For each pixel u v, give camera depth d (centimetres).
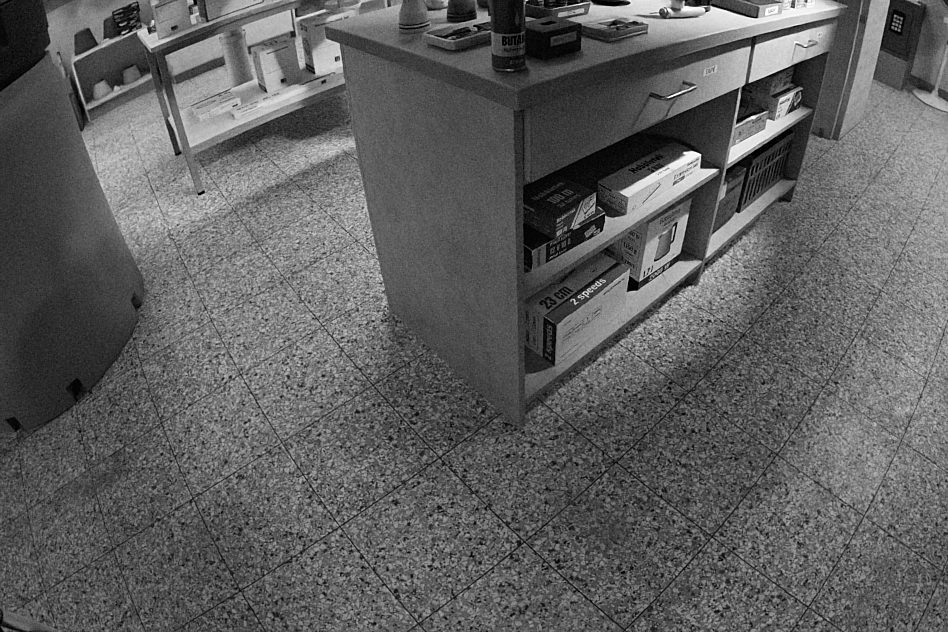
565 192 115.0
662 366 149.9
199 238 196.5
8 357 106.9
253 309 166.4
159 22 173.4
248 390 141.8
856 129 277.2
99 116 326.6
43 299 114.5
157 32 175.3
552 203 111.9
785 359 150.3
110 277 145.1
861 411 134.5
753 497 118.2
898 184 231.2
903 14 310.3
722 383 144.7
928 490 112.5
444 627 96.9
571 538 113.0
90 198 135.1
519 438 133.2
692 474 124.2
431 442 132.0
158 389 139.7
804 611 94.6
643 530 113.8
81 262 129.1
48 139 109.1
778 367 148.2
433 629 96.4
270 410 137.2
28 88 97.9
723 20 110.8
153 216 210.6
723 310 166.0
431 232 119.4
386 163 120.6
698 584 102.9
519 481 124.1
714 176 144.9
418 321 152.3
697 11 108.9
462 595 102.6
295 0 204.4
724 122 137.1
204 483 118.3
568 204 111.7
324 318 163.7
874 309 165.2
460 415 138.2
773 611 95.8
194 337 156.3
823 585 98.6
